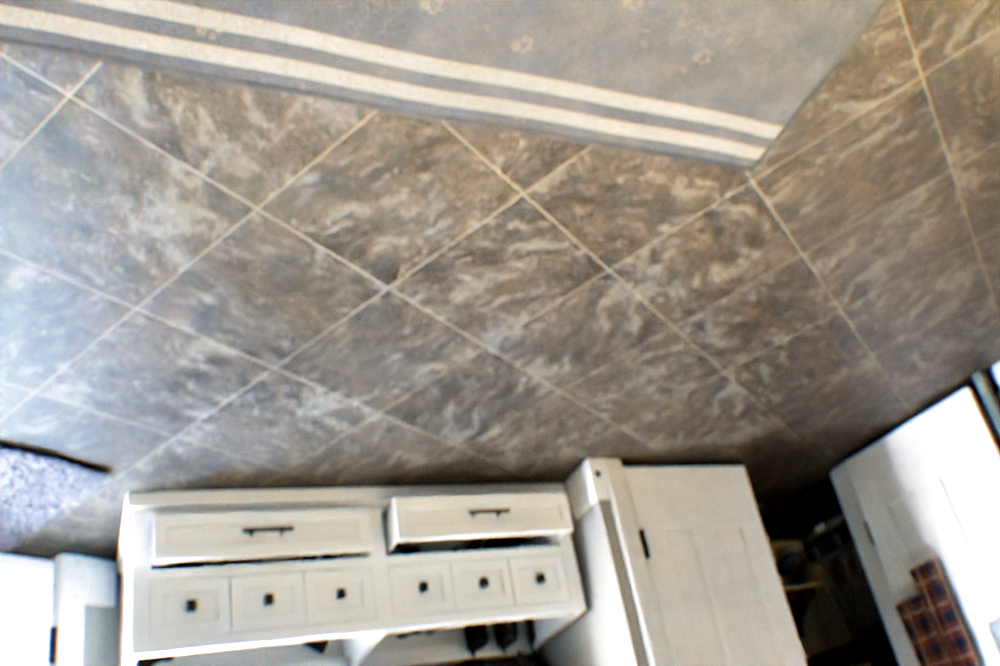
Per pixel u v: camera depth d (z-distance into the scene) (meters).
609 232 2.121
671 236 2.191
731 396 3.053
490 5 1.508
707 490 3.420
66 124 1.520
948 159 2.184
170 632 2.529
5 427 2.230
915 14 1.753
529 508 3.113
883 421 3.582
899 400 3.432
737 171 2.037
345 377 2.394
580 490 3.250
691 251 2.265
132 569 2.566
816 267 2.469
